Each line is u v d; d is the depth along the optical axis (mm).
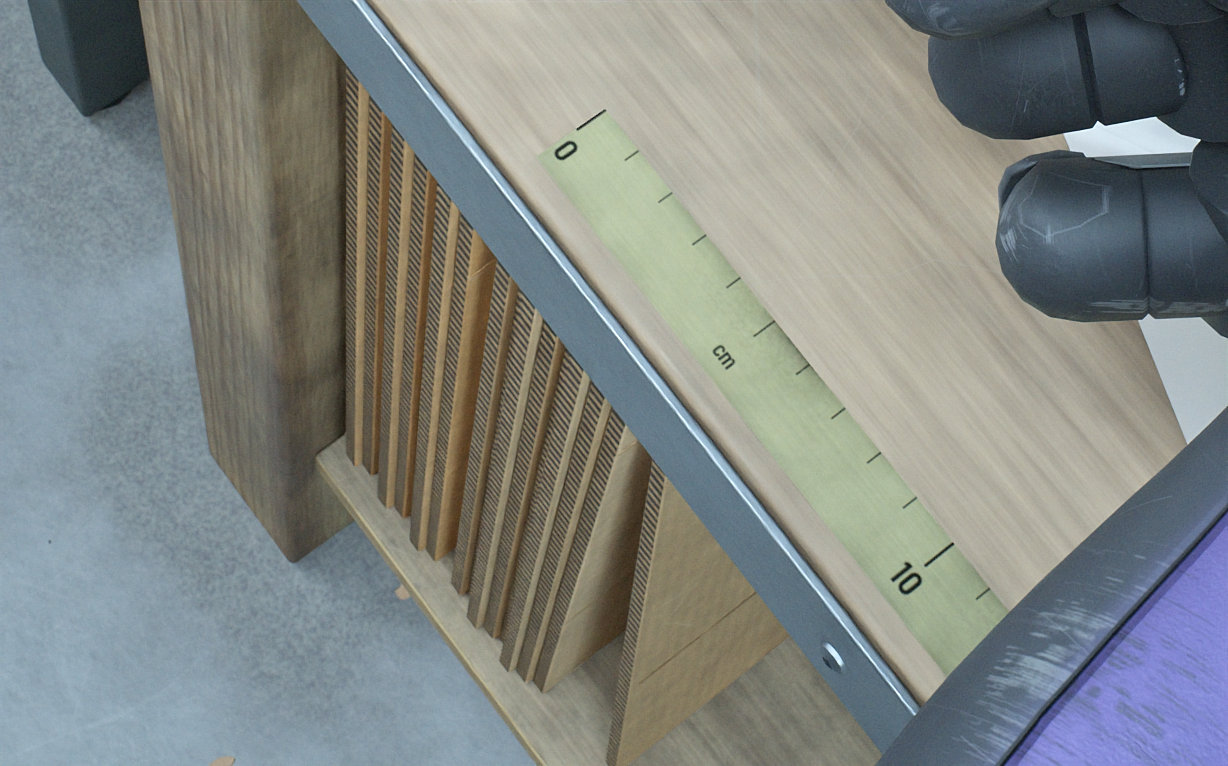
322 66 861
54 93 1455
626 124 535
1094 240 419
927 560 508
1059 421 522
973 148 541
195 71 900
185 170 1011
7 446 1380
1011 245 425
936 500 513
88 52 1374
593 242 525
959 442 518
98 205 1434
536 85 536
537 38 540
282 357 1080
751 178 534
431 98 535
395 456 1151
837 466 513
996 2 349
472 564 1168
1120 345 529
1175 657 240
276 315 1034
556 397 888
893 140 540
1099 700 239
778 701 1207
